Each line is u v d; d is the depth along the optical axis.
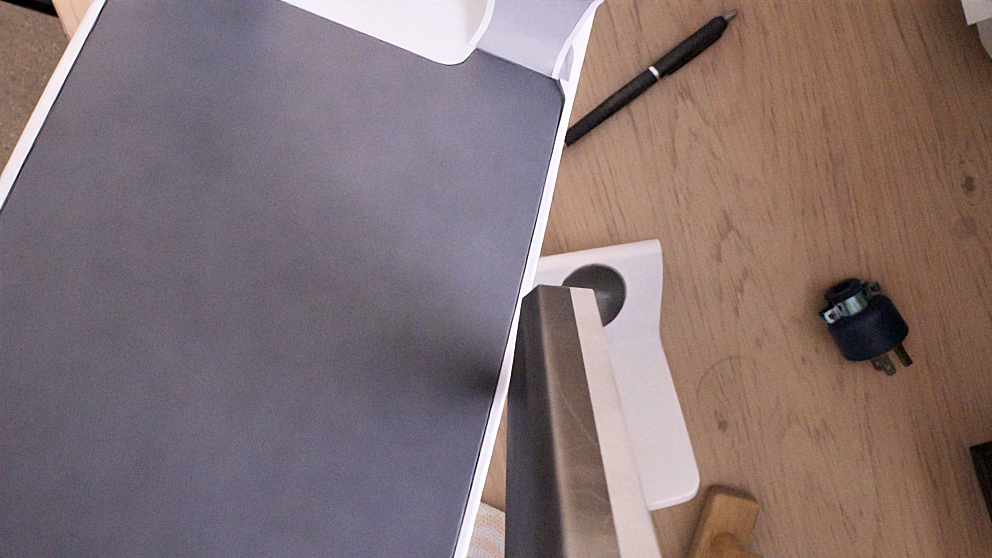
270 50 0.114
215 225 0.101
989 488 0.413
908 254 0.460
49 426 0.087
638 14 0.439
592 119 0.435
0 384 0.087
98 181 0.098
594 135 0.446
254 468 0.093
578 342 0.084
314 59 0.116
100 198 0.098
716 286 0.459
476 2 0.130
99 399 0.090
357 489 0.096
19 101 1.149
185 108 0.106
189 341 0.095
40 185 0.096
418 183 0.114
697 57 0.442
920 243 0.459
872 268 0.460
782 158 0.451
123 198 0.099
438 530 0.098
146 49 0.107
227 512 0.091
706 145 0.449
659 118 0.446
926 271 0.461
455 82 0.124
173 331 0.095
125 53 0.106
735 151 0.449
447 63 0.125
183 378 0.094
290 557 0.091
